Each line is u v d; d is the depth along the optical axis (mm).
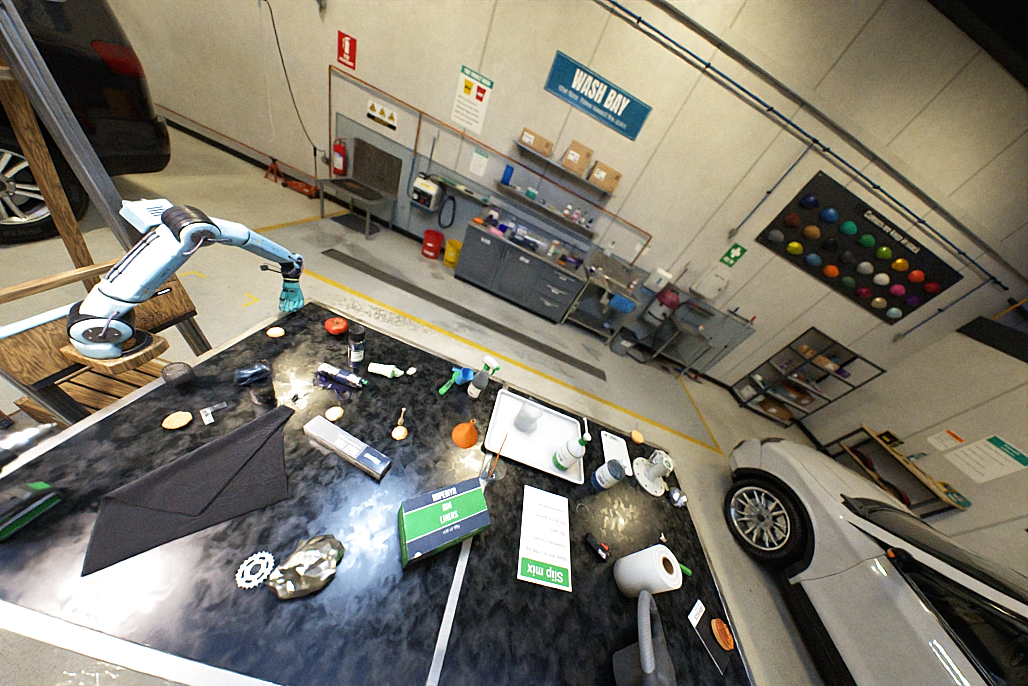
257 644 535
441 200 3749
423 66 2949
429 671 607
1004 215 2883
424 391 1199
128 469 638
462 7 2636
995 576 1806
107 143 1786
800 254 3466
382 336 1341
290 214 3245
